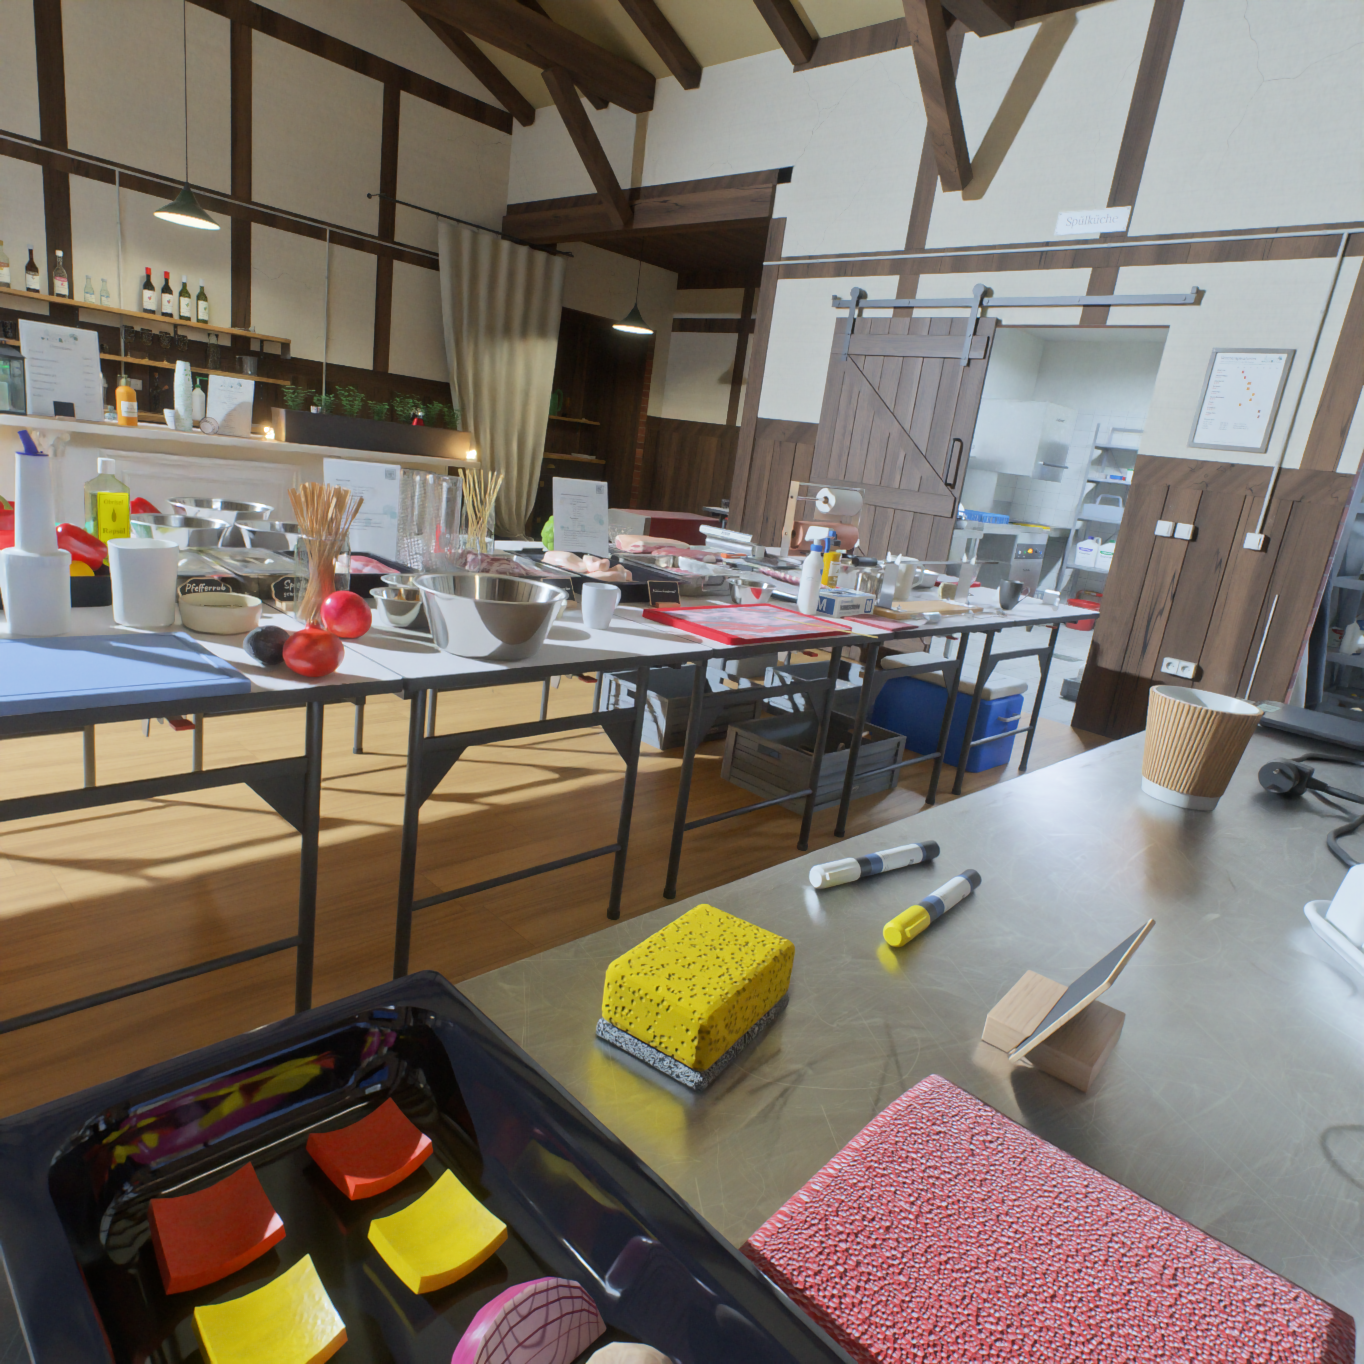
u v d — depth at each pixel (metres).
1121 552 4.683
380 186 7.251
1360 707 5.360
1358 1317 0.368
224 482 4.832
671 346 9.740
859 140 5.550
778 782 3.241
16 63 5.610
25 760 2.807
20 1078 1.583
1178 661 4.492
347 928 2.144
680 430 9.747
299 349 7.142
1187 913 0.707
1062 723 4.970
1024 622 3.345
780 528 6.207
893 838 0.772
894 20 5.329
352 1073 0.398
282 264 6.903
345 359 7.407
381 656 1.710
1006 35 4.890
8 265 5.686
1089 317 4.699
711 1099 0.435
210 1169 0.355
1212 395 4.337
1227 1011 0.576
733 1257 0.305
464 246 7.565
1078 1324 0.335
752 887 0.650
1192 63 4.305
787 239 5.976
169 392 6.605
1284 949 0.670
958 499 5.237
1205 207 4.308
